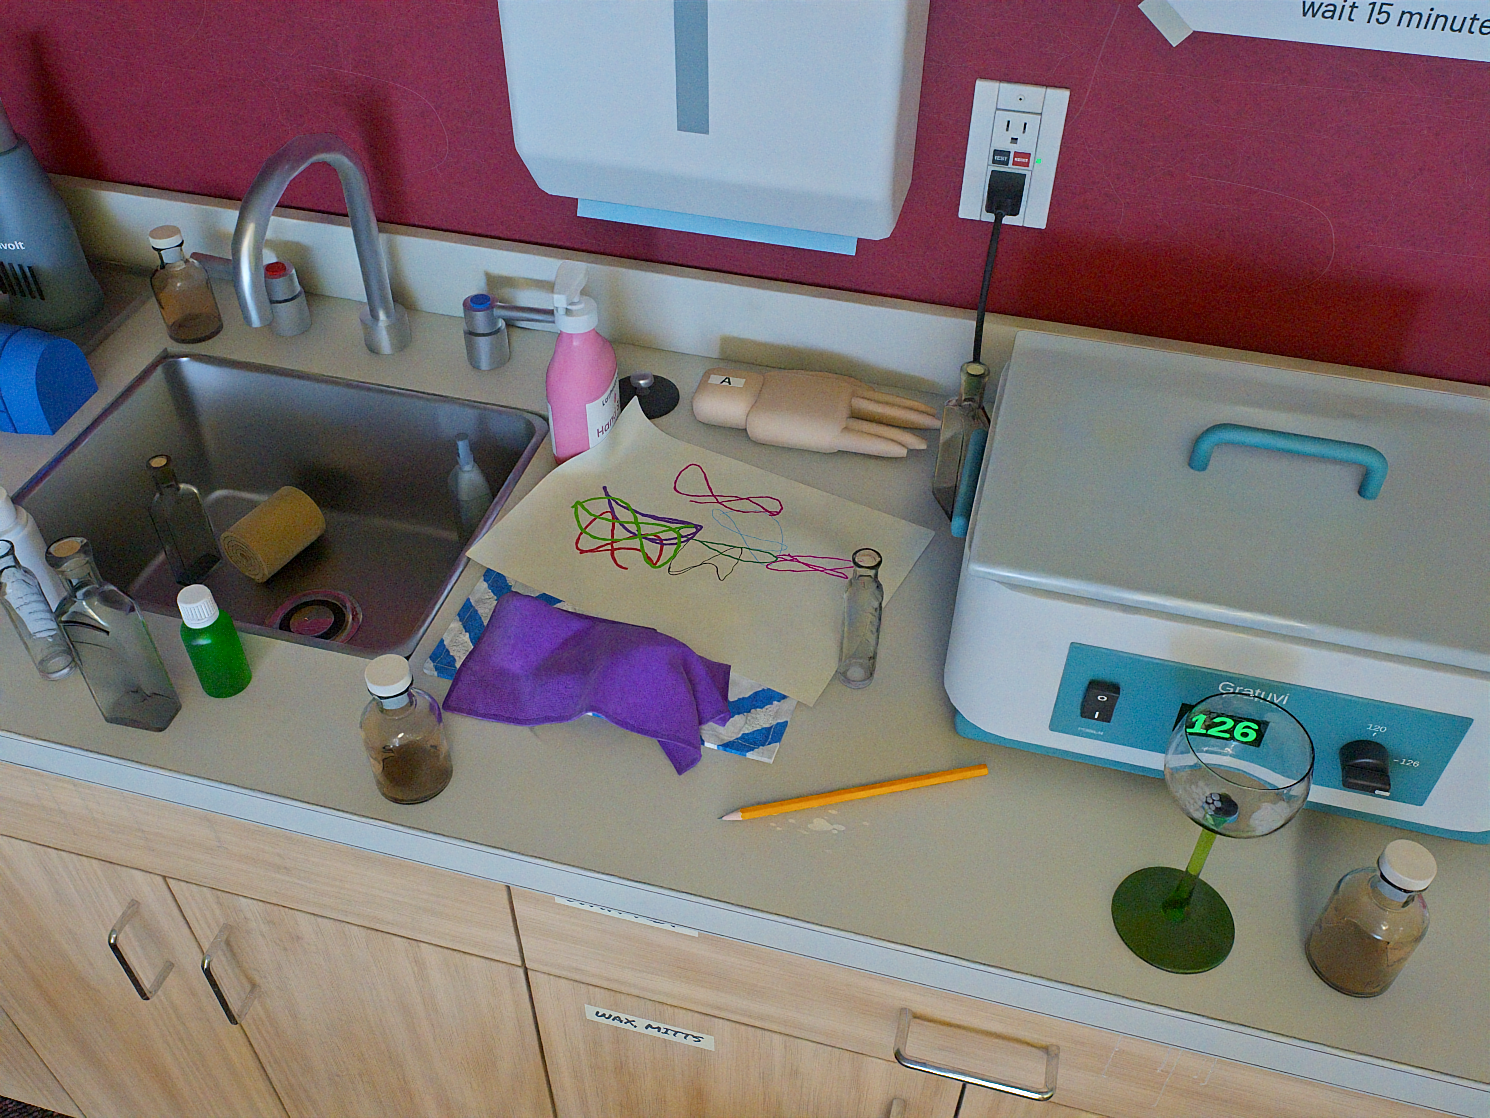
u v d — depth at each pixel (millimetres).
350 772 858
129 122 1226
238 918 1035
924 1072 836
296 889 976
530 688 897
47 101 1235
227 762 863
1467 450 829
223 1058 1250
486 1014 1034
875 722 892
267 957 1070
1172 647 747
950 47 984
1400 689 724
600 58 922
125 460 1165
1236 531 772
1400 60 910
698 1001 930
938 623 961
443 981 1015
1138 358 900
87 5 1154
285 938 1037
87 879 1060
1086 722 803
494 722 890
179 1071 1306
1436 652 706
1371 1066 726
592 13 902
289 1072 1230
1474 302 1010
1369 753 744
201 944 1087
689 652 897
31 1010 1300
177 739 877
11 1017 1329
